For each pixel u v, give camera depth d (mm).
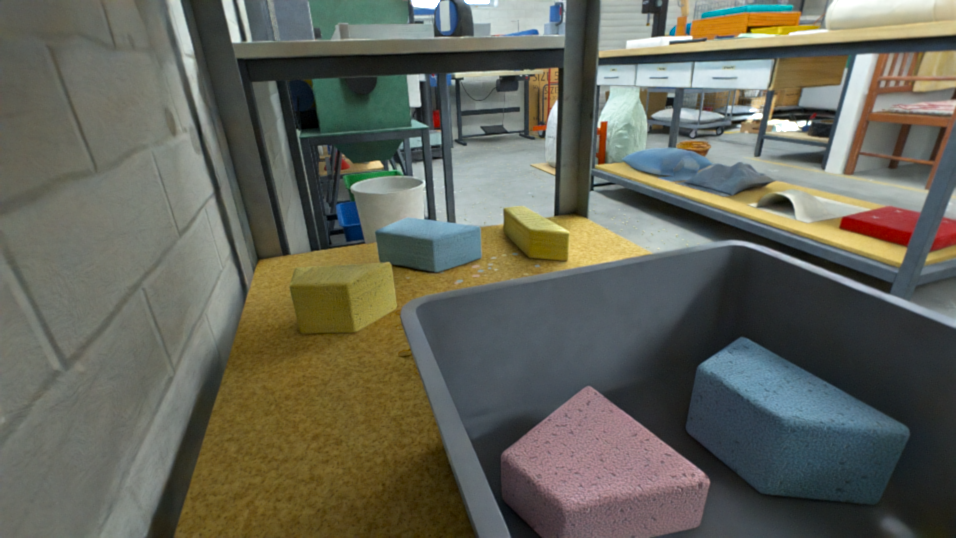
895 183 3012
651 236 2284
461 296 312
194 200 513
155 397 338
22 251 225
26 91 250
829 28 1555
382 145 1900
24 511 199
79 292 266
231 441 344
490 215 2719
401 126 1845
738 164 2383
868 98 3058
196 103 592
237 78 594
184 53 576
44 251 242
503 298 323
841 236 1703
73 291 261
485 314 322
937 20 1307
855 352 301
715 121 5245
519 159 4328
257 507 290
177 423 368
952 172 1281
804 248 1730
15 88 241
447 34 786
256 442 342
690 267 370
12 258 218
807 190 2298
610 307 356
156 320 362
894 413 283
